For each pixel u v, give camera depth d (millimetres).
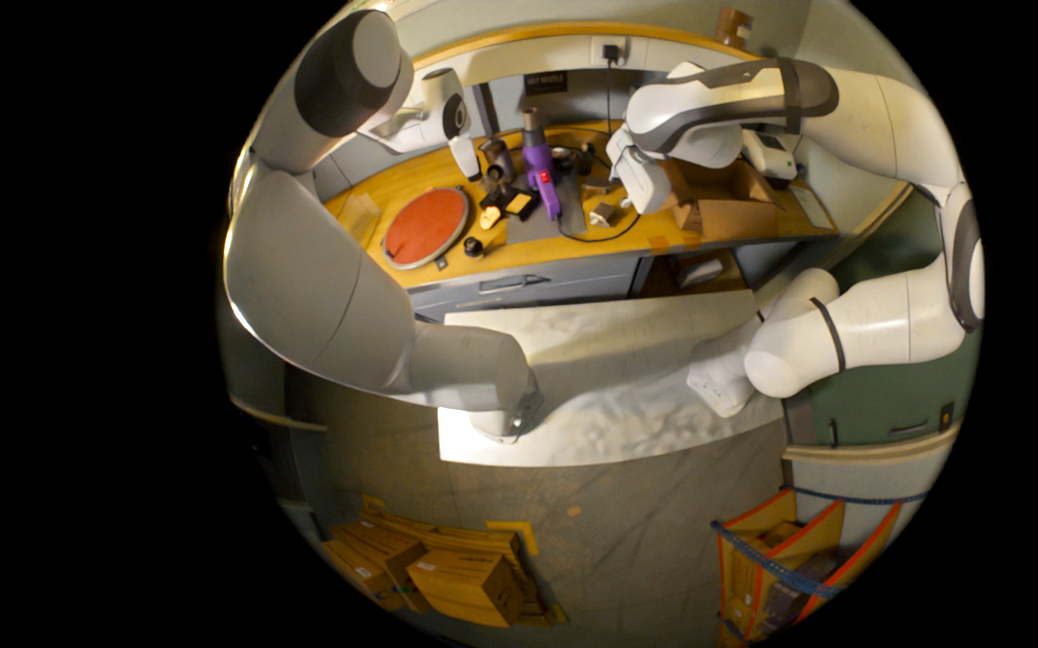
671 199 530
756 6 330
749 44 520
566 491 1014
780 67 106
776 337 268
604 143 767
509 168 612
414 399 226
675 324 658
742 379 482
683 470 1072
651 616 548
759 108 142
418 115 295
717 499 980
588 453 509
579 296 852
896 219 426
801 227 652
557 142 765
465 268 533
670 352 624
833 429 775
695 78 175
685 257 1232
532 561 787
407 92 170
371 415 1058
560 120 842
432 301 676
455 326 267
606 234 586
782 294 343
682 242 586
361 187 702
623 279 795
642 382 589
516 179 663
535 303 837
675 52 419
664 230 600
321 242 78
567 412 551
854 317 185
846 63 278
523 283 633
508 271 544
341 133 69
